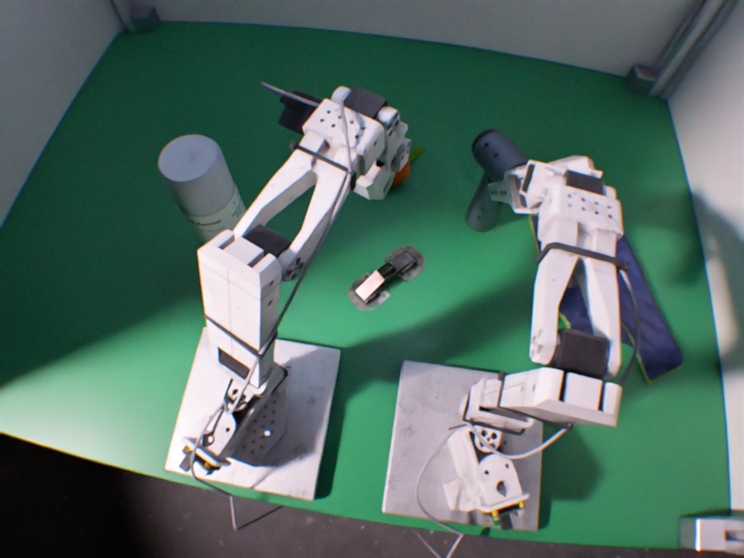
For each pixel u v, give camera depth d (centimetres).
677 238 59.1
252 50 73.2
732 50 53.0
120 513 111.4
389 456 46.9
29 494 111.9
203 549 108.7
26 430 47.2
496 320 53.8
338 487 45.9
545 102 69.1
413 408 47.8
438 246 57.8
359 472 46.6
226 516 112.3
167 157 38.8
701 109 60.6
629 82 70.8
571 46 69.7
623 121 68.1
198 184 38.0
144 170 62.4
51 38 60.2
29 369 50.2
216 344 35.0
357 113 30.8
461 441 44.4
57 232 58.1
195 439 39.1
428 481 44.8
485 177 50.3
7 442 117.5
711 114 58.1
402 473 45.1
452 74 71.2
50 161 63.3
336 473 46.5
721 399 49.7
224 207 42.8
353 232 58.5
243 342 31.7
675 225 60.0
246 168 62.6
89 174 62.2
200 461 38.9
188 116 66.8
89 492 113.2
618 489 45.7
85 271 55.7
